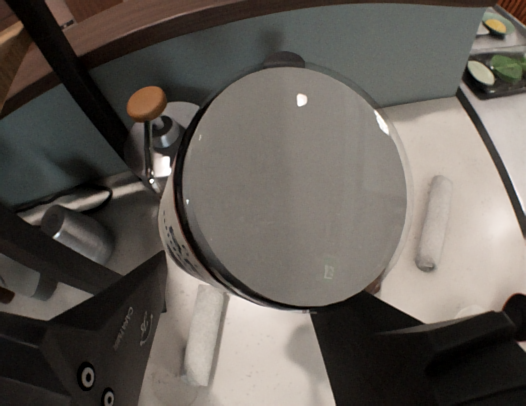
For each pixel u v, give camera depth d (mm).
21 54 221
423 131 487
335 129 71
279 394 354
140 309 93
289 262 62
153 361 392
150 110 295
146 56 349
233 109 64
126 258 464
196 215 58
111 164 516
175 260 121
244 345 389
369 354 70
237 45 365
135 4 342
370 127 74
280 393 354
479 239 393
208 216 59
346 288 65
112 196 516
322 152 68
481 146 458
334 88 73
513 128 516
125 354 80
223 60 382
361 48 397
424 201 436
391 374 59
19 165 445
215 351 390
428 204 412
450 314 358
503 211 402
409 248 411
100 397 61
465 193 429
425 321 363
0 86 190
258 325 399
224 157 61
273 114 66
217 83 415
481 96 564
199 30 334
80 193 530
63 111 383
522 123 518
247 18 329
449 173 448
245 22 336
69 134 426
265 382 364
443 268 389
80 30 343
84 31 338
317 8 330
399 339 58
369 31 369
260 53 383
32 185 504
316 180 67
